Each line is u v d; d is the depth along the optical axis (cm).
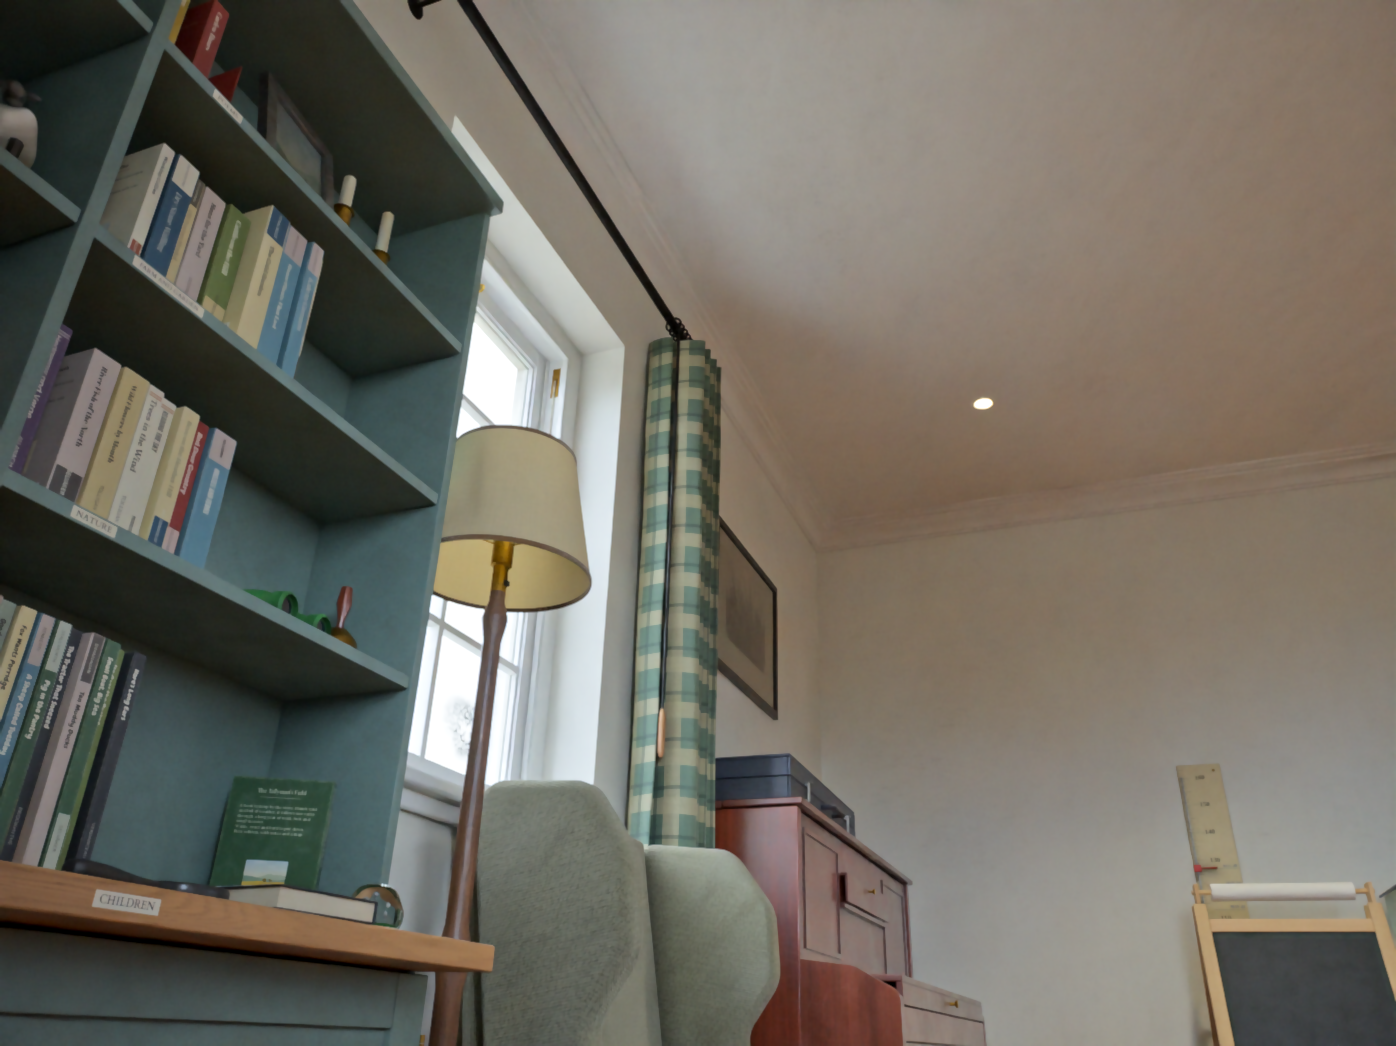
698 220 311.0
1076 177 291.2
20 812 92.3
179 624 124.4
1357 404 386.7
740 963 213.5
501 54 230.0
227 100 127.3
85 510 101.0
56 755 95.2
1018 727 425.7
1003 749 424.1
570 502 168.8
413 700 144.8
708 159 289.5
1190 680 409.3
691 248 322.1
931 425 408.9
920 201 301.2
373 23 203.8
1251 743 391.9
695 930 218.6
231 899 97.9
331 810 137.2
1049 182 293.1
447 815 187.9
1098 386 381.6
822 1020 239.4
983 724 431.4
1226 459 425.0
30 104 120.9
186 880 132.0
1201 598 421.0
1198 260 319.8
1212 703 402.8
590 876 159.0
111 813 123.4
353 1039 114.5
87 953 85.7
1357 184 290.2
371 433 169.9
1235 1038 321.5
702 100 271.4
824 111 273.4
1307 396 383.1
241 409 135.1
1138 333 352.9
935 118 274.3
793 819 261.9
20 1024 80.7
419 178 177.3
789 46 255.9
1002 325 351.4
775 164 290.3
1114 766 406.0
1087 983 378.0
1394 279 324.7
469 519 158.5
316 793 136.8
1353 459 415.6
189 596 116.2
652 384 309.5
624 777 263.3
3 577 112.9
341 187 179.8
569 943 156.1
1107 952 379.9
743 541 387.2
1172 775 397.1
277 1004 103.9
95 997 85.9
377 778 140.2
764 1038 242.3
